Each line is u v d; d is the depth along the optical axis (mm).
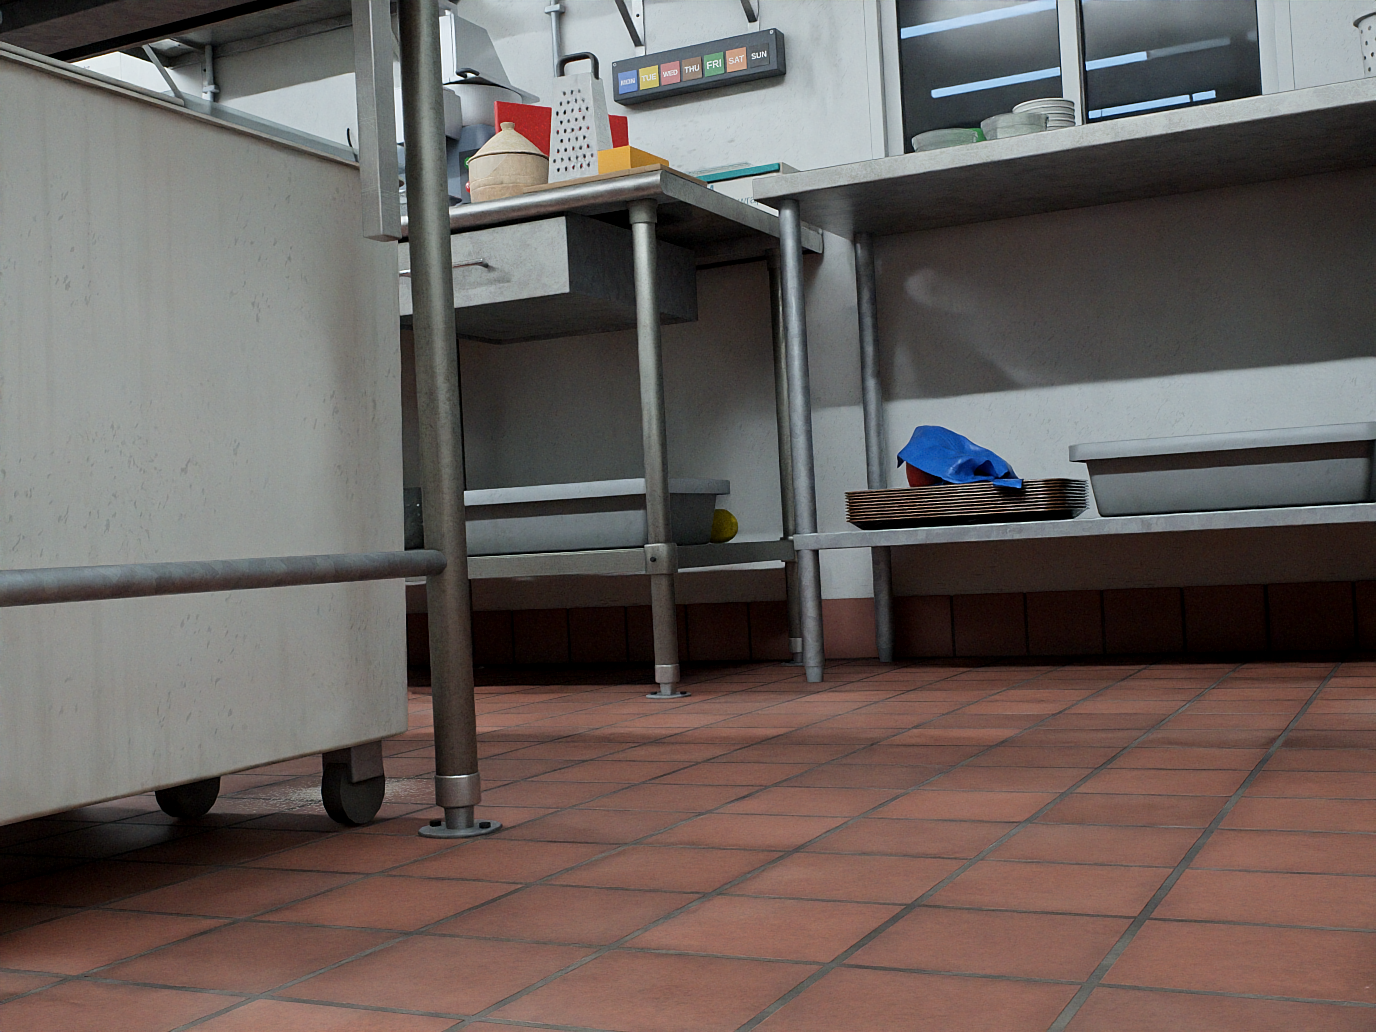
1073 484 2808
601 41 3561
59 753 1200
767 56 3324
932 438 2901
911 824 1420
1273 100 2455
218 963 1056
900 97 3273
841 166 2775
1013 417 3148
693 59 3401
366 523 1556
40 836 1613
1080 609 3087
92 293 1247
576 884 1243
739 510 3417
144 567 1161
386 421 1592
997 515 2758
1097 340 3073
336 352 1523
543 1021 886
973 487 2765
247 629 1395
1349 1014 822
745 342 3408
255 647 1404
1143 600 3033
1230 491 2575
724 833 1425
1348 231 2870
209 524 1356
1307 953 939
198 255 1356
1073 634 3093
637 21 3515
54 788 1195
